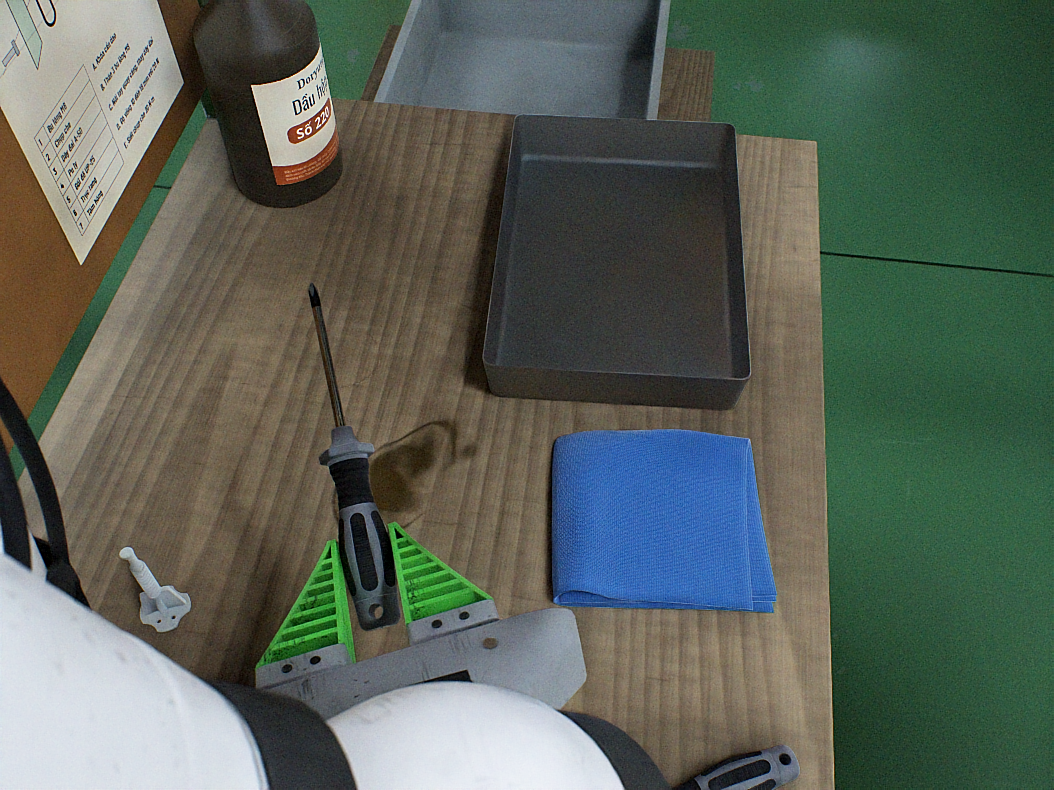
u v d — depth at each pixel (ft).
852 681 4.856
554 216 2.892
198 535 2.298
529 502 2.341
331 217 2.903
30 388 2.241
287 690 1.325
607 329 2.642
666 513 2.279
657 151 2.993
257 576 2.236
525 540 2.283
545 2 4.416
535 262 2.786
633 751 0.855
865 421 5.750
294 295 2.727
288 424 2.477
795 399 2.509
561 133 2.974
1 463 0.747
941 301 6.279
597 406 2.501
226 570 2.245
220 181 2.997
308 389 2.540
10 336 2.147
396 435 2.455
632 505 2.290
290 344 2.627
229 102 2.651
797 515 2.315
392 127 3.136
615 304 2.693
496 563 2.250
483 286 2.741
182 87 2.790
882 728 4.722
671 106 4.322
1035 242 6.572
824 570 2.233
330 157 2.890
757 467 2.392
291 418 2.488
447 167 3.025
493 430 2.462
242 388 2.544
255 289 2.741
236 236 2.861
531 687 1.279
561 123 2.949
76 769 0.429
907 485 5.498
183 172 3.022
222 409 2.506
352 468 1.647
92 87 2.344
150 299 2.723
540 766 0.684
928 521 5.366
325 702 1.295
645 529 2.256
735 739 2.016
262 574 2.239
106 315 2.691
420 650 1.344
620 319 2.662
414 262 2.796
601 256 2.798
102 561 2.261
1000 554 5.248
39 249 2.215
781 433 2.449
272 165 2.795
